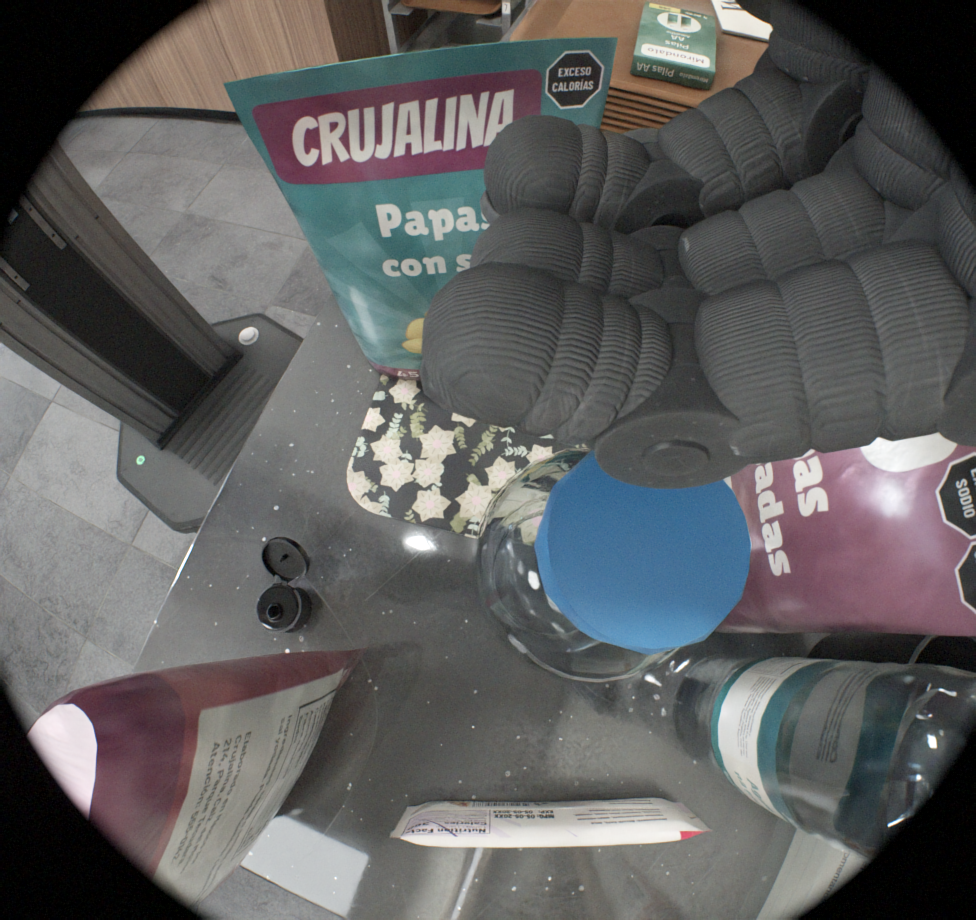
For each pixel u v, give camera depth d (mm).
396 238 197
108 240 663
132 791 82
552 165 52
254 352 1056
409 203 185
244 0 1150
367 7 1308
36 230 548
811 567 149
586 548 71
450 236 198
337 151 168
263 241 1495
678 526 71
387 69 144
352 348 338
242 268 1457
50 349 664
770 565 171
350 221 189
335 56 1297
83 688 86
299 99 149
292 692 160
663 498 73
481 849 234
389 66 144
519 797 243
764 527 174
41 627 1079
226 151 1664
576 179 53
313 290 1421
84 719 78
